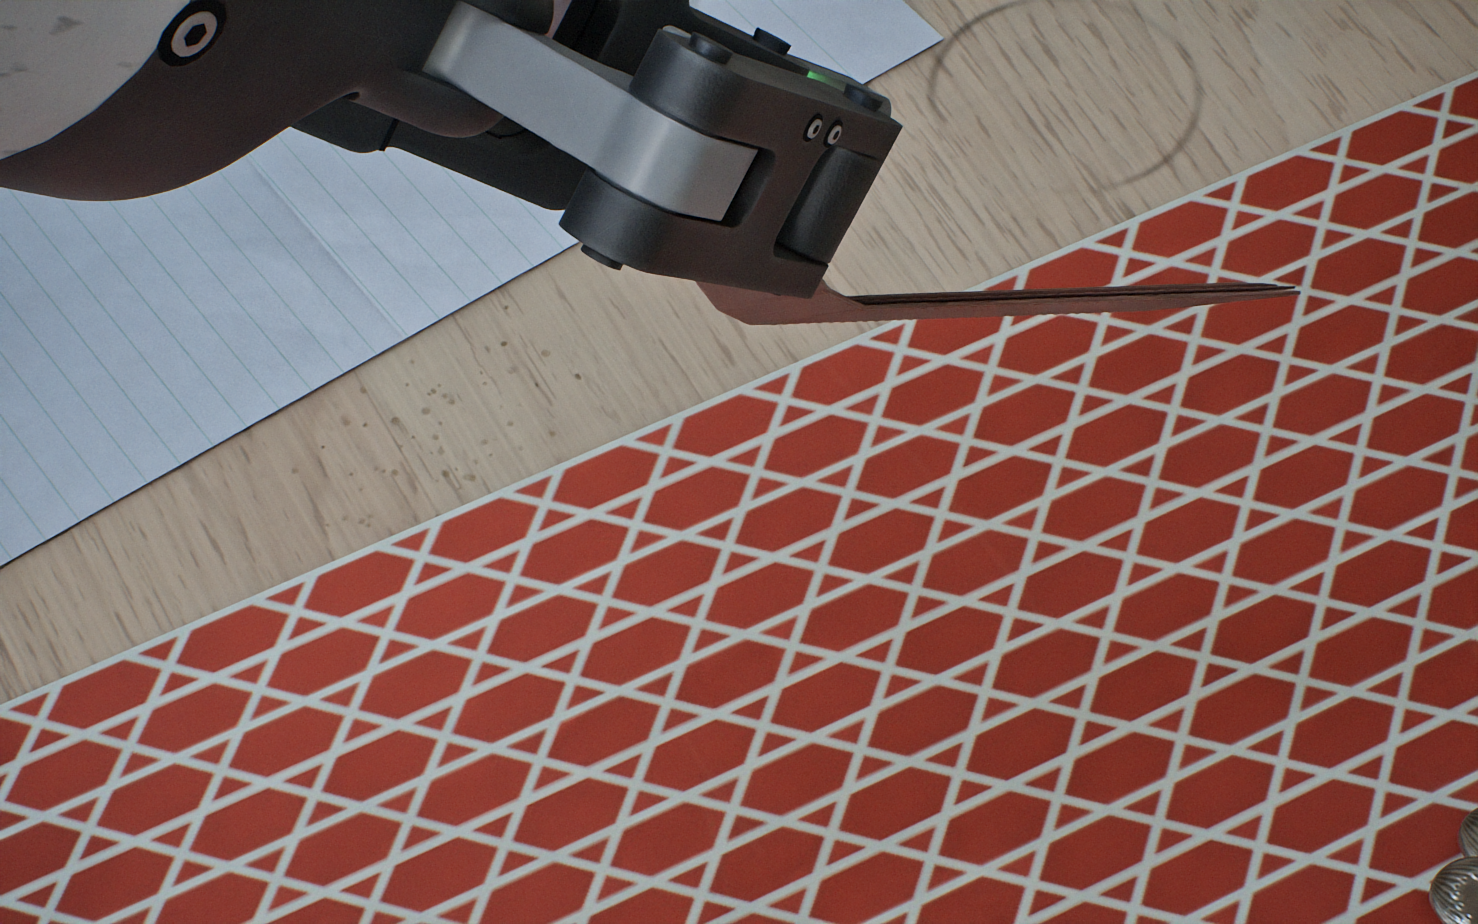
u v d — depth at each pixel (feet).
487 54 1.219
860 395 2.345
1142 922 2.082
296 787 2.164
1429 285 2.389
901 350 2.369
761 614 2.234
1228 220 2.433
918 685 2.196
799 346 2.383
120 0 1.057
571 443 2.337
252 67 1.135
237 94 1.143
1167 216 2.437
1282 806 2.130
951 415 2.331
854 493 2.293
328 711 2.199
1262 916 2.082
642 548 2.271
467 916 2.101
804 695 2.194
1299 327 2.369
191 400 2.366
